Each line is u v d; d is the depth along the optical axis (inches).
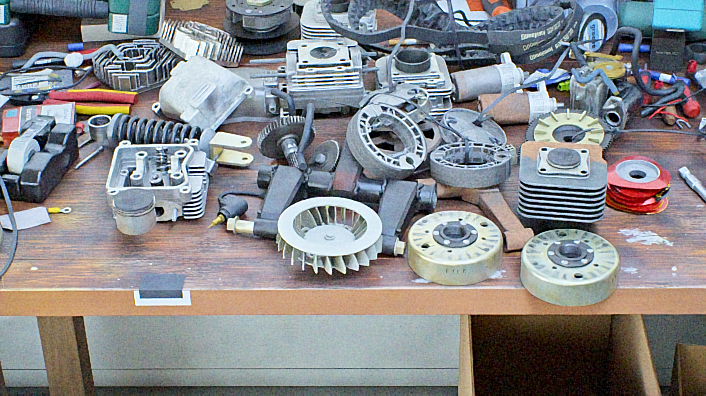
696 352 77.29
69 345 102.31
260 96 74.99
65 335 101.80
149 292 62.77
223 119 74.26
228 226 66.02
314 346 108.38
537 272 61.07
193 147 69.60
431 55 76.68
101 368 110.10
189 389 110.89
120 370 110.19
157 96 78.40
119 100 77.43
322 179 67.93
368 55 76.66
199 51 78.62
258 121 75.71
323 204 64.54
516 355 90.34
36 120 71.86
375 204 68.37
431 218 64.86
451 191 68.15
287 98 73.47
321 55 76.45
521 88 72.53
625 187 66.91
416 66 74.69
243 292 62.70
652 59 79.45
